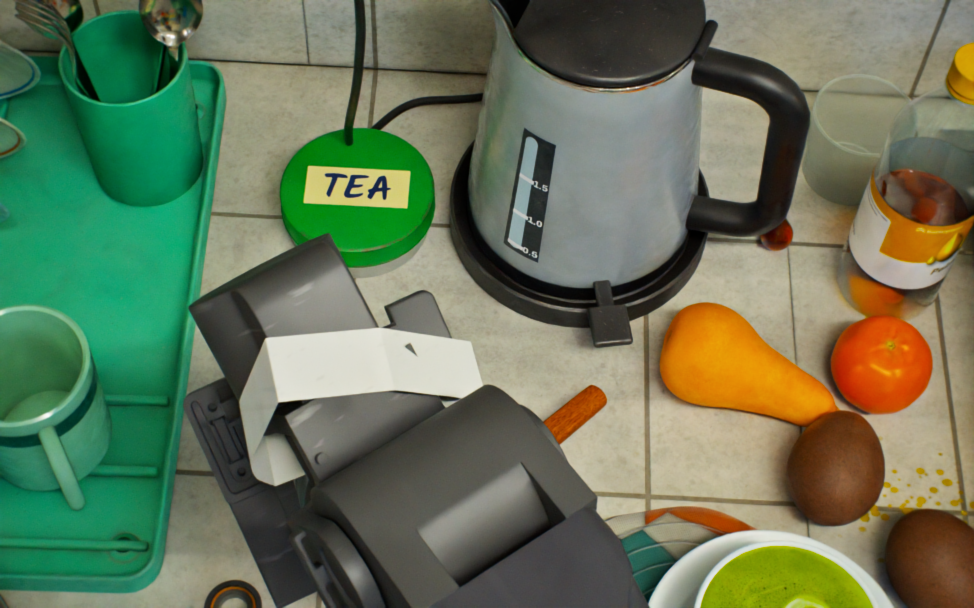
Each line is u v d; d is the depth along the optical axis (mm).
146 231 1084
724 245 1100
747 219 1020
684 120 951
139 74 1085
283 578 676
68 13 973
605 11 914
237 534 973
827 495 943
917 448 1017
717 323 985
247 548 968
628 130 925
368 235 1048
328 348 524
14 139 1036
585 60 898
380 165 1079
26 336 954
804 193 1126
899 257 1000
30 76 1069
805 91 1177
